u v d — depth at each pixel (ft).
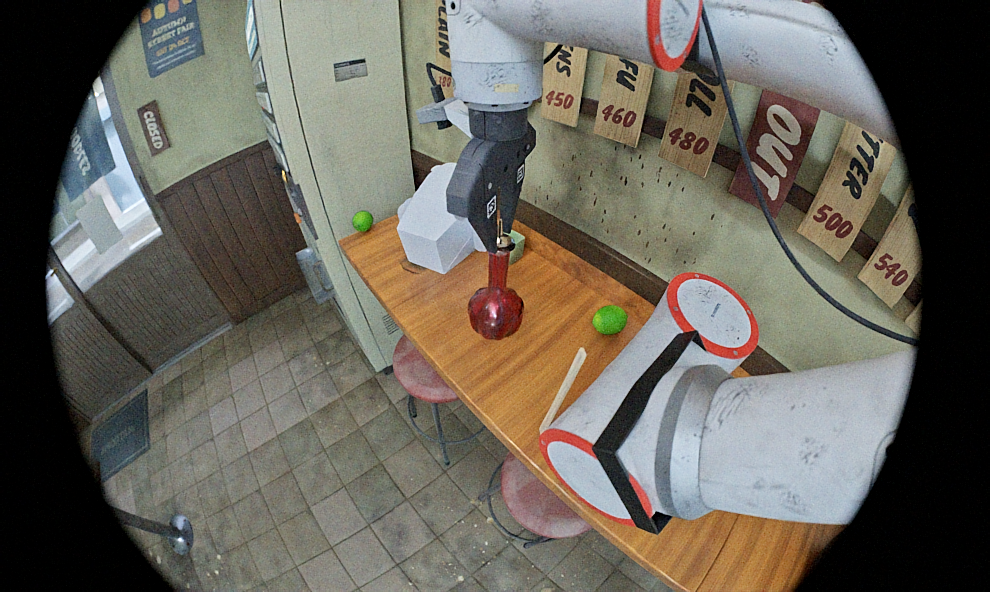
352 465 3.504
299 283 5.922
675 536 0.800
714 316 0.795
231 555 2.091
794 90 0.341
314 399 4.200
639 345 0.819
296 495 3.040
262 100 2.043
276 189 4.592
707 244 1.179
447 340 1.579
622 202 1.462
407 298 1.797
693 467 0.409
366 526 2.900
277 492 3.007
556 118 1.397
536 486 1.860
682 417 0.464
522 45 0.575
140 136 2.254
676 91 0.891
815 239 0.680
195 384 4.009
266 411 3.919
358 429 3.917
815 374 0.304
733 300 0.845
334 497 3.124
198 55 2.325
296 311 5.553
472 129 0.825
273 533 2.547
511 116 0.756
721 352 0.694
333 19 1.559
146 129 2.254
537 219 1.942
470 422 4.104
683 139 0.973
